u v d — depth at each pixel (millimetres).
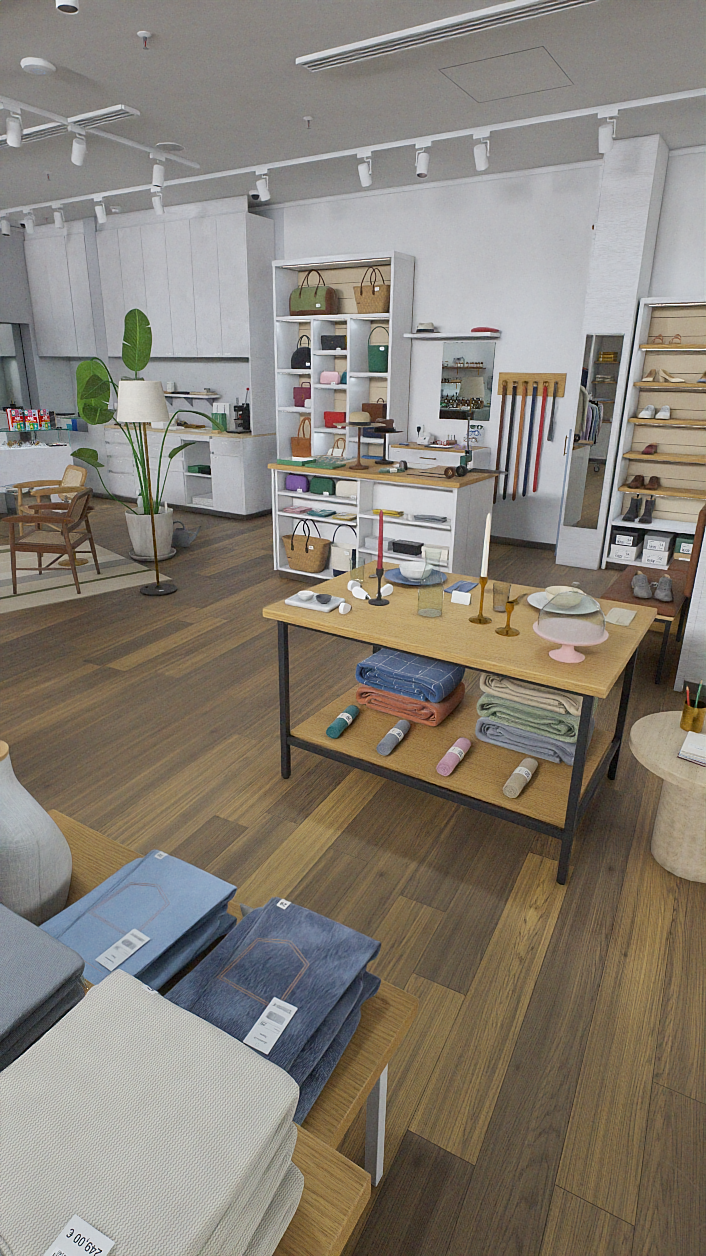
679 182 5237
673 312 5485
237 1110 662
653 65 3781
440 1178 1469
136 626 4553
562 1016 1841
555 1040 1775
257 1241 672
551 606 2661
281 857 2425
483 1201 1430
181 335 7636
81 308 8334
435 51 3646
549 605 2672
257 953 1222
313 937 1255
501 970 1980
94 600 5045
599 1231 1382
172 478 8101
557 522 6485
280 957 1215
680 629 4377
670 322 5516
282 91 4200
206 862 2396
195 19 3340
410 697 2877
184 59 3777
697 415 5604
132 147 5201
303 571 5500
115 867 1637
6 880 1353
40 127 4854
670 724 2437
